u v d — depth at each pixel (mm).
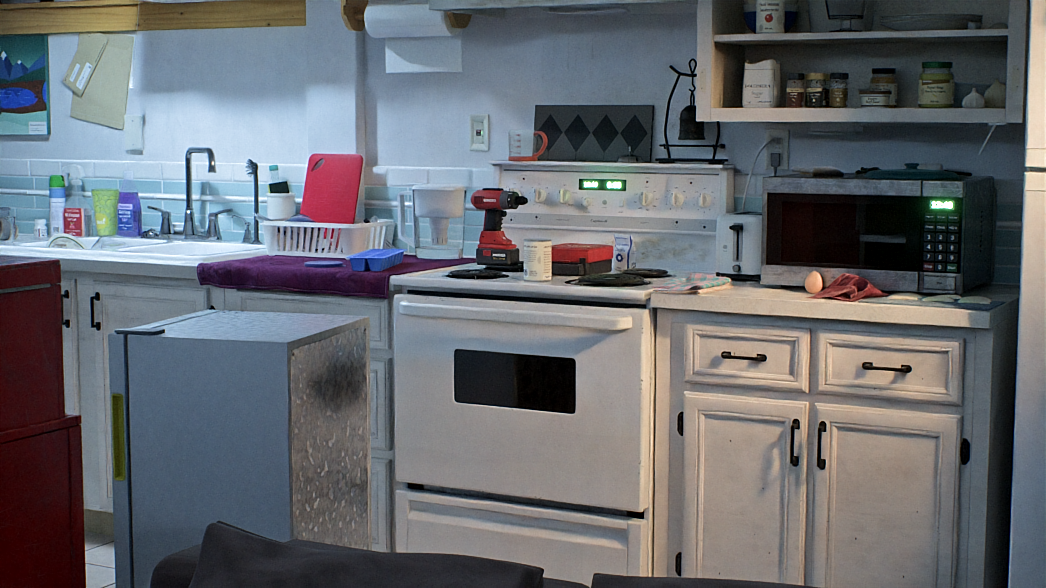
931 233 3886
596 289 4079
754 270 4274
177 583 2591
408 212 5088
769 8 4180
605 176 4689
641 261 4661
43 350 2490
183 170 5496
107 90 5629
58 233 5707
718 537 4045
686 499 4068
